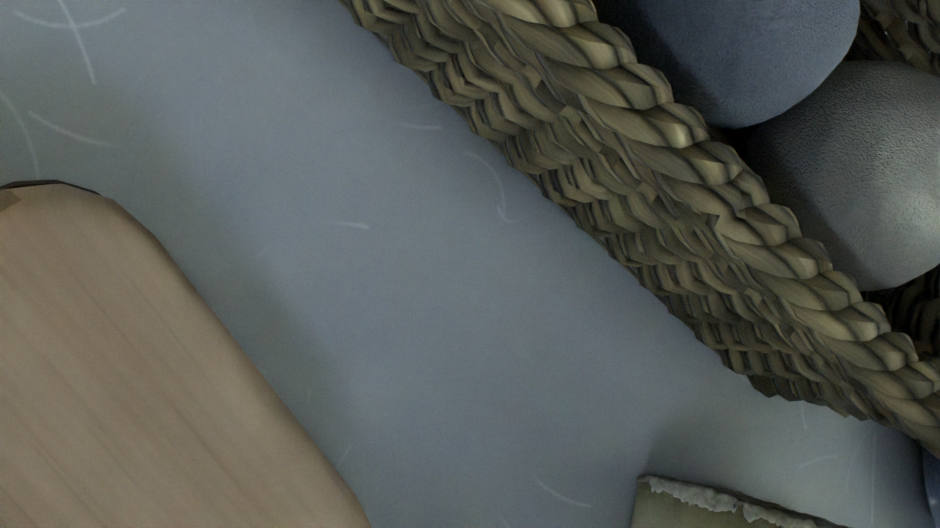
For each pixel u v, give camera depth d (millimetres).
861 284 438
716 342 454
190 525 321
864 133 416
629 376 454
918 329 466
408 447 409
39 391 300
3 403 296
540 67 347
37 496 301
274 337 383
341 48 389
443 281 412
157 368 315
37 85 343
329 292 391
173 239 365
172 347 317
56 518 304
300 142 384
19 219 297
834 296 378
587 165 388
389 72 398
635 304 454
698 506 438
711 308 427
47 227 299
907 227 418
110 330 308
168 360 316
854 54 493
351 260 395
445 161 410
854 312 384
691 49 385
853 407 448
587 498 447
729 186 357
